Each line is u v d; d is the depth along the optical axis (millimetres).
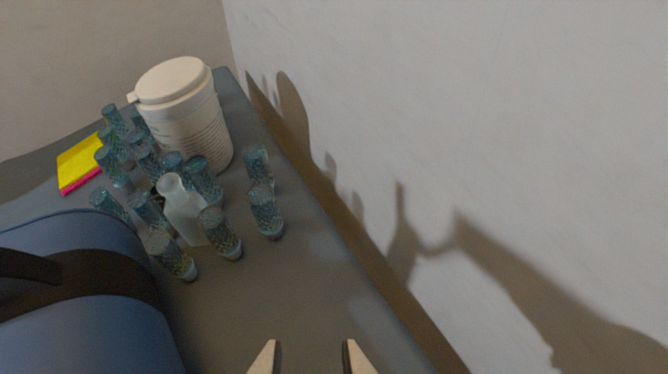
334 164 448
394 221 351
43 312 179
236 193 449
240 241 401
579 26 97
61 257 210
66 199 438
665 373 122
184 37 677
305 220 422
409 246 342
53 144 531
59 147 524
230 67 818
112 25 544
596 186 120
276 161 488
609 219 118
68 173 459
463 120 191
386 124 278
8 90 513
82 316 188
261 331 329
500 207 192
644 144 94
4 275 162
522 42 126
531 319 197
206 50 739
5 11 447
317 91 387
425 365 306
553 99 125
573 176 131
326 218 428
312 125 460
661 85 84
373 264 485
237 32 645
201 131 395
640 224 105
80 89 594
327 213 603
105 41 559
